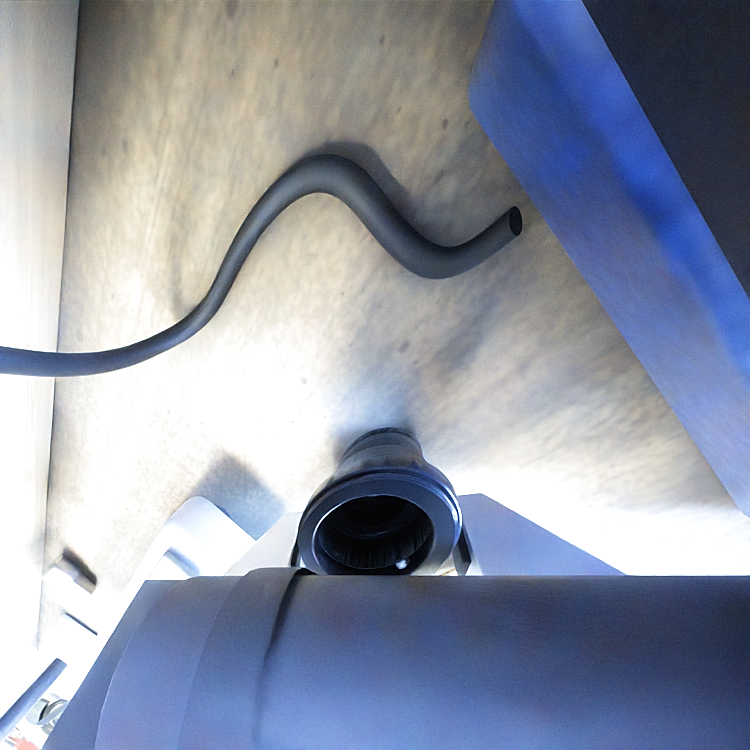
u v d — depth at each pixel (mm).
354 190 76
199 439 147
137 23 76
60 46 80
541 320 82
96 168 98
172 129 86
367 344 100
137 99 85
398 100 69
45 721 1085
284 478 143
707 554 100
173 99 82
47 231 107
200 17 72
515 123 55
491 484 111
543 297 79
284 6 67
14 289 111
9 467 173
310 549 95
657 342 65
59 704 5965
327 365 108
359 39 67
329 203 83
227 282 100
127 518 210
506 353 89
